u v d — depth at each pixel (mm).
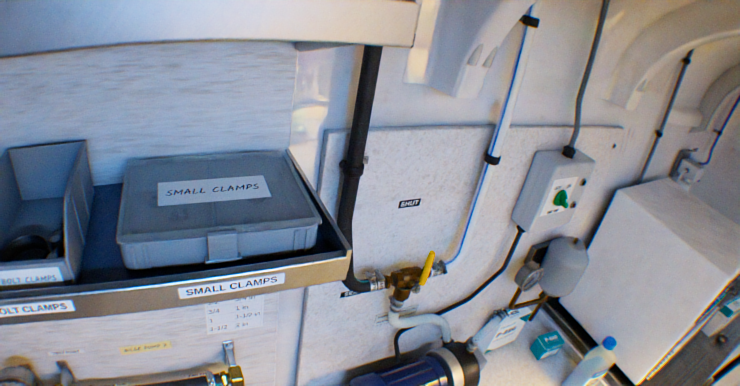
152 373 698
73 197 347
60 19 174
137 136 466
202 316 668
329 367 912
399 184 683
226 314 687
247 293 377
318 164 622
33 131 400
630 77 772
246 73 484
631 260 978
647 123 1005
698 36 602
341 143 594
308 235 413
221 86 480
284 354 849
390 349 976
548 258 953
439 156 686
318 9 234
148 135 472
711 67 980
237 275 361
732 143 1355
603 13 649
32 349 554
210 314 672
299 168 522
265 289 383
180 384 649
